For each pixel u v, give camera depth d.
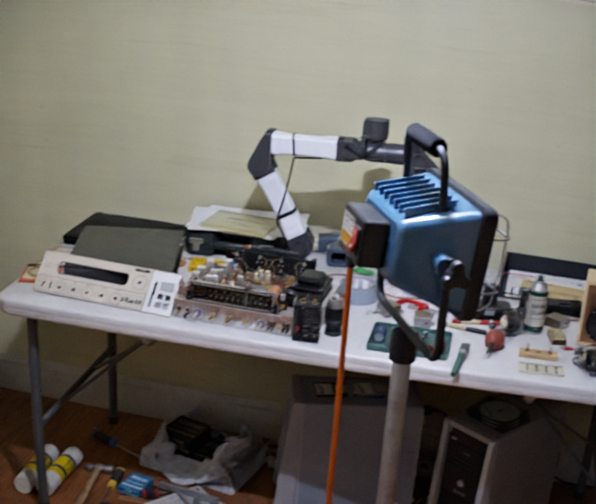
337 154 2.829
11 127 3.448
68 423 3.587
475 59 3.024
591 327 2.662
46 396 3.760
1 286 3.667
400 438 1.392
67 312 2.716
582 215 3.101
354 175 3.228
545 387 2.475
